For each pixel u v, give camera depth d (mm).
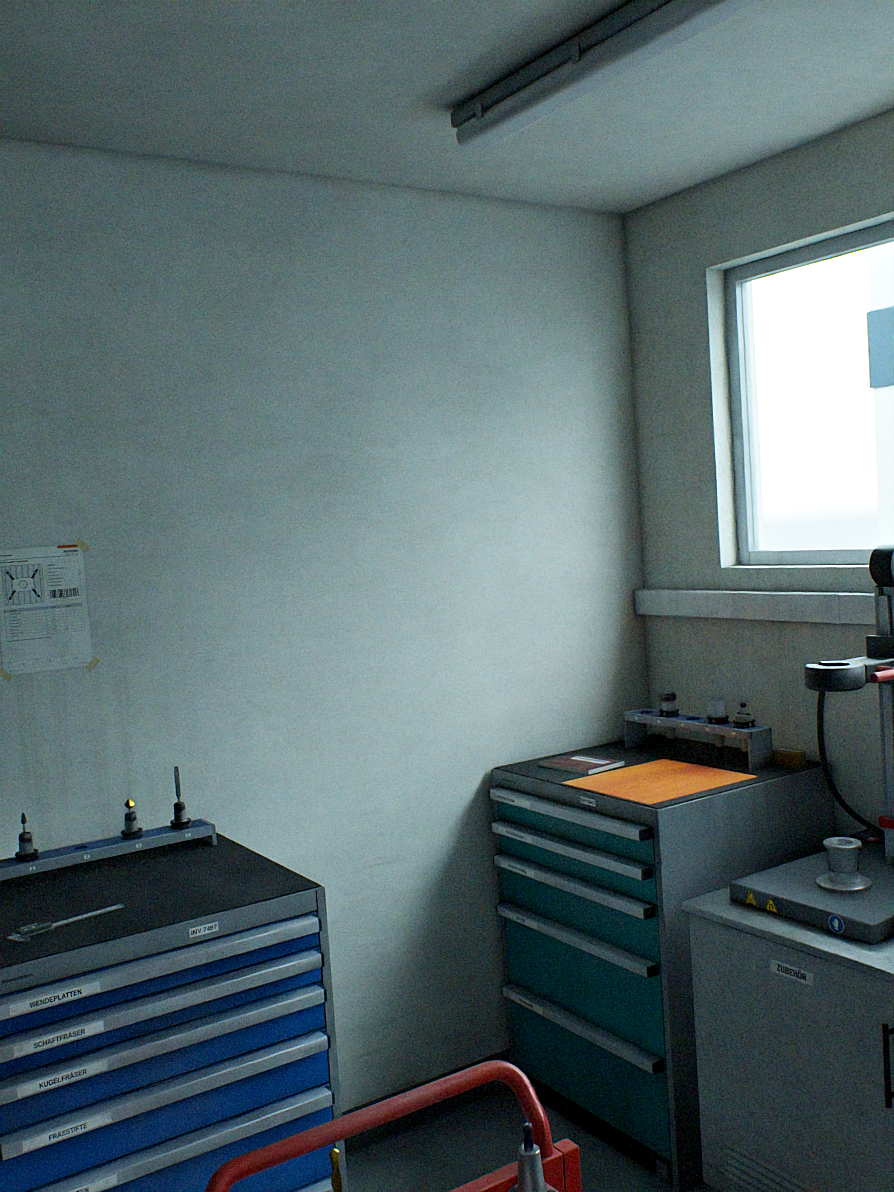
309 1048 2352
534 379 3521
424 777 3326
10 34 2127
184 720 2924
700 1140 2938
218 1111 2281
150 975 2165
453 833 3385
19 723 2702
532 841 3233
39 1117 2090
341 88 2493
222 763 2983
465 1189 1514
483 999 3456
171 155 2853
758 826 3037
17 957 2095
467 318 3381
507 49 2345
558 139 2927
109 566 2812
